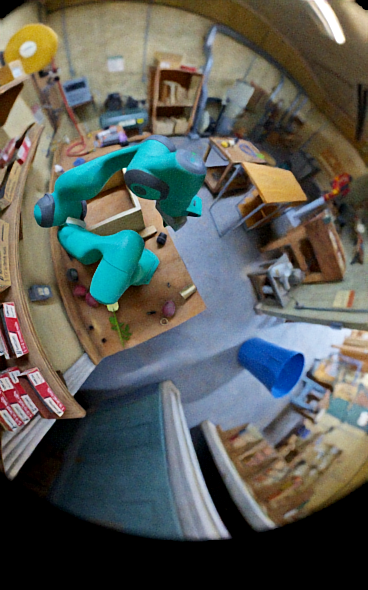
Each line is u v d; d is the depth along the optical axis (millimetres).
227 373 1331
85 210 406
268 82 1492
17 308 133
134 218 565
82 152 799
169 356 1274
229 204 2105
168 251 756
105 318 565
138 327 598
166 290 693
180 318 666
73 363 315
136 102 1278
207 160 2331
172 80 1281
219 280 1700
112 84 971
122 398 860
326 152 3075
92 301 519
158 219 795
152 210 802
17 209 188
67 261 584
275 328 1692
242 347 1458
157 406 719
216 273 1717
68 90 572
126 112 1379
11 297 133
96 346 499
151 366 1180
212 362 1351
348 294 668
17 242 179
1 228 137
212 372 1303
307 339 1787
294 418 1066
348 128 1676
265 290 1587
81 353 401
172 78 1240
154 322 628
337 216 1663
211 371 1305
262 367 955
